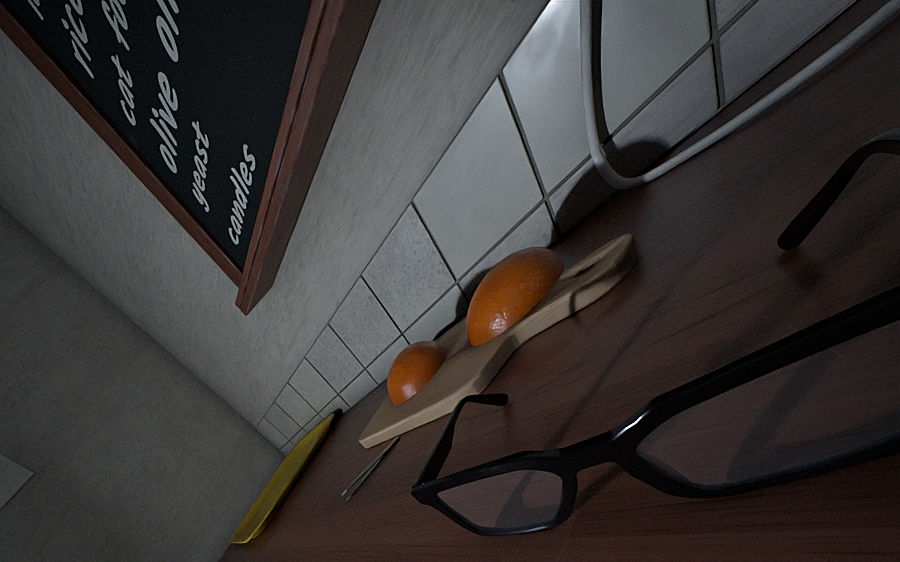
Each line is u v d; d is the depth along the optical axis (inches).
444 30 9.37
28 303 26.35
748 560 3.20
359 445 17.04
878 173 4.36
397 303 16.59
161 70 12.96
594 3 7.92
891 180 4.18
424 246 13.92
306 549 14.03
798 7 6.95
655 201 8.25
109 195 19.67
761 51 7.49
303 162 11.97
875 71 5.33
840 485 3.01
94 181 19.34
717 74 7.99
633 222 8.50
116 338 29.60
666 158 9.08
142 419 30.93
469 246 13.18
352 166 12.98
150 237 20.90
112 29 12.61
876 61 5.42
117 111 15.04
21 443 26.42
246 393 31.56
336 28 8.49
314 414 28.63
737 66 7.75
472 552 6.20
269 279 18.05
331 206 14.53
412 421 11.85
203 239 18.28
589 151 9.80
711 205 6.55
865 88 5.29
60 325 27.47
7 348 25.78
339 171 13.32
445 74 10.01
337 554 11.13
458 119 10.65
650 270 6.87
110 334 29.35
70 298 27.76
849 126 5.11
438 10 9.14
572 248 10.50
